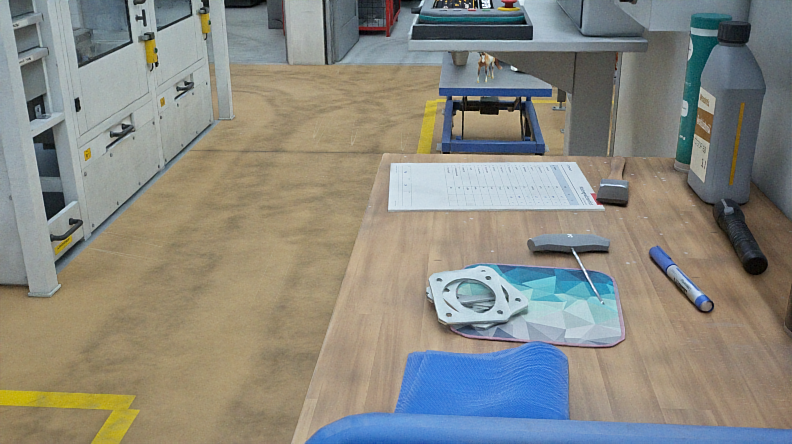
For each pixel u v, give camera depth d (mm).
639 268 968
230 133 4707
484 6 1807
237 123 4908
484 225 1097
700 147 1173
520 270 961
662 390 733
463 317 832
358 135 4641
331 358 789
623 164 1306
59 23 3026
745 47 1125
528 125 4487
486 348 803
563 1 2058
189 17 4459
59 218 3057
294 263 3055
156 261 3085
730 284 927
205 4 9773
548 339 814
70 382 2328
